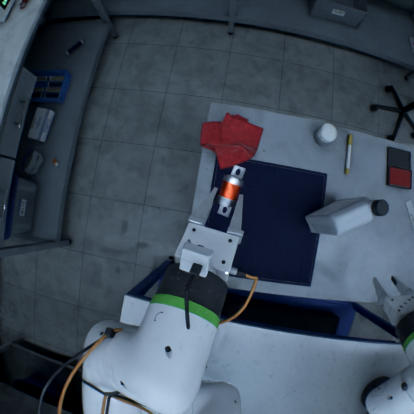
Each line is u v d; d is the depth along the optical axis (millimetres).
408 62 1501
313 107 1691
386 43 1506
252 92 1696
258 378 804
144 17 1724
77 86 1501
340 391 799
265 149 824
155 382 249
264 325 845
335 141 825
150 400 243
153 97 1698
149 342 280
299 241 812
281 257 810
